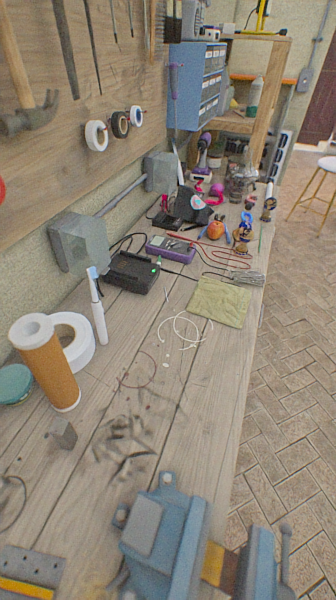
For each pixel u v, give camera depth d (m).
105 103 0.666
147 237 1.042
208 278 0.867
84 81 0.578
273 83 1.221
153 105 0.912
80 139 0.617
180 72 0.979
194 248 0.897
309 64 1.700
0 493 0.453
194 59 0.940
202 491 0.465
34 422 0.536
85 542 0.413
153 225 1.097
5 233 0.497
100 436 0.522
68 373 0.495
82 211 0.767
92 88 0.607
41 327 0.406
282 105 1.861
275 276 2.286
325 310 2.026
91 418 0.546
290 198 3.439
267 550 0.326
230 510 1.141
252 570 0.312
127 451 0.505
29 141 0.490
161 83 0.922
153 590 0.367
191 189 1.122
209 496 0.460
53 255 0.702
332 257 2.521
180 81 0.997
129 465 0.489
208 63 1.027
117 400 0.575
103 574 0.390
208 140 1.306
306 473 1.248
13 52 0.372
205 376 0.623
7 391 0.532
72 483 0.467
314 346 1.773
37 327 0.425
